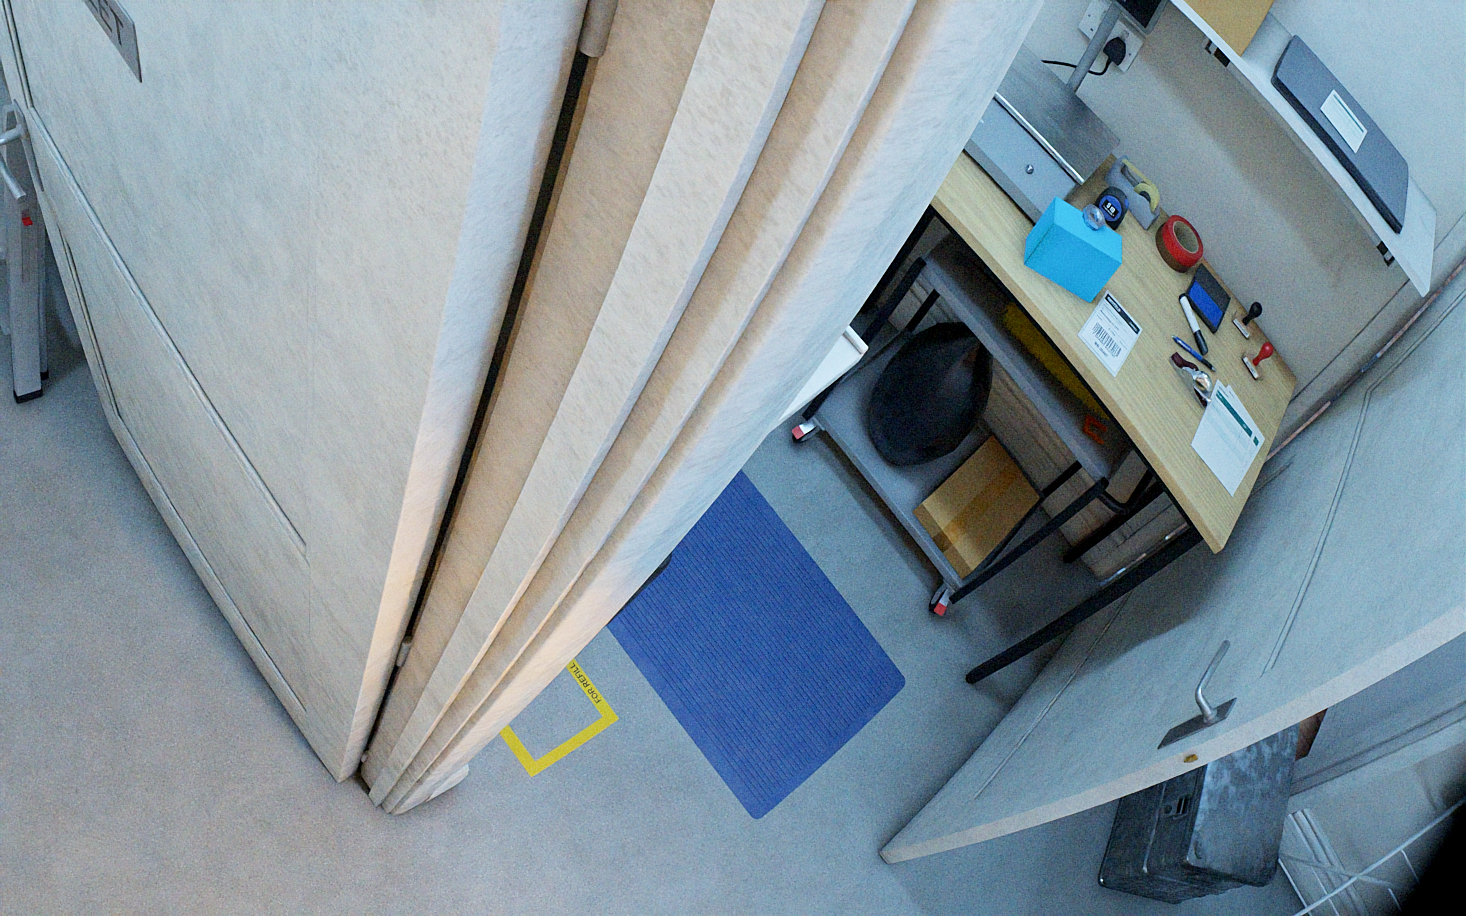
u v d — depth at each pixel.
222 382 0.968
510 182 0.405
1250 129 1.337
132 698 1.823
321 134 0.491
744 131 0.297
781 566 2.043
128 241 1.092
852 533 2.095
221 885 1.579
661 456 0.433
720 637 1.939
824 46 0.268
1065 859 1.475
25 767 1.700
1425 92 0.908
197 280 0.880
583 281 0.434
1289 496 1.153
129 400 1.716
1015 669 1.829
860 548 2.069
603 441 0.447
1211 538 1.123
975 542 1.897
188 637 1.920
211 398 1.052
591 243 0.418
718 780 1.730
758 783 1.716
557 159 0.506
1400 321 1.037
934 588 1.990
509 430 0.558
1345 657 0.601
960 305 1.675
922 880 1.517
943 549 1.930
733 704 1.837
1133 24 1.543
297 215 0.593
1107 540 1.910
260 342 0.782
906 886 1.515
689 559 2.061
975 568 1.905
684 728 1.810
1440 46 0.852
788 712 1.817
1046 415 1.533
